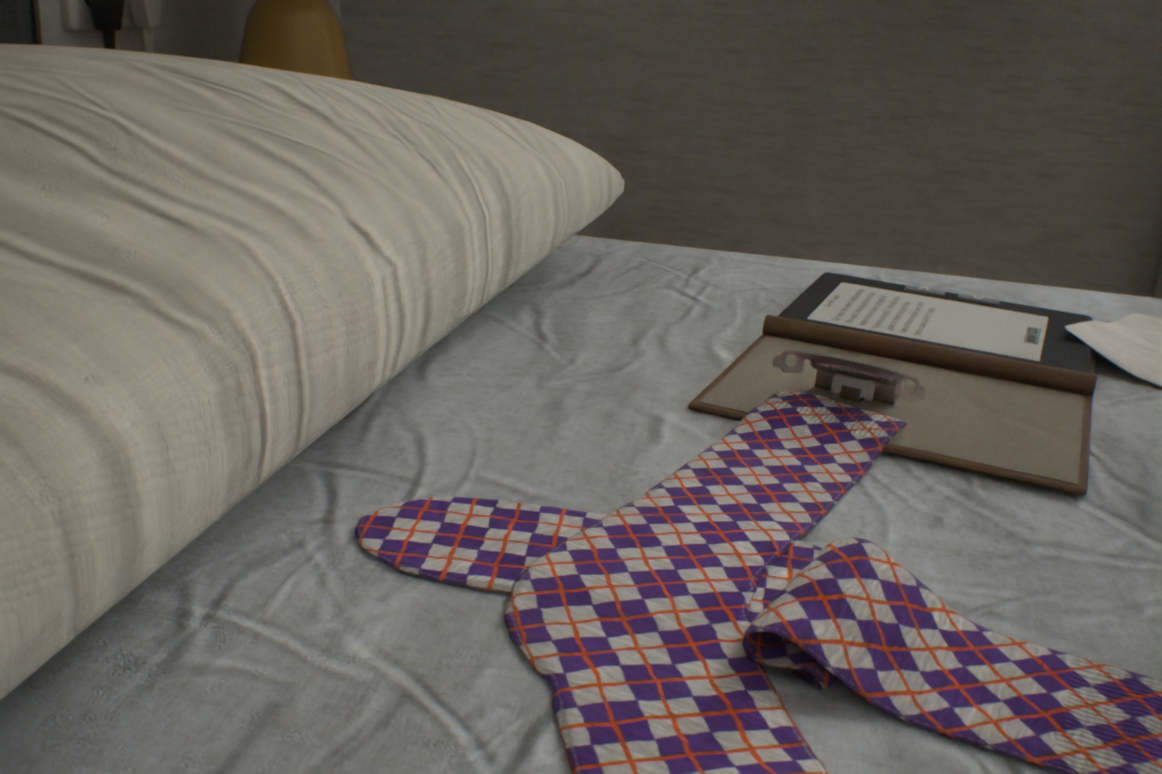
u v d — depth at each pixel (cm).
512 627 33.0
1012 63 156.3
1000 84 157.5
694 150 168.8
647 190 172.2
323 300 37.5
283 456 35.8
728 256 79.2
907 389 54.1
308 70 121.4
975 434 49.1
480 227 51.8
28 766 26.3
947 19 155.9
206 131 41.8
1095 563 39.6
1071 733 29.8
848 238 169.0
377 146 48.4
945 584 37.5
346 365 39.2
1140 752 29.2
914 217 166.1
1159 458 49.3
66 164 36.2
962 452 47.1
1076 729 29.9
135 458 27.5
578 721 29.0
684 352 58.4
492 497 41.2
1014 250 165.0
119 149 38.2
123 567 27.3
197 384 30.3
